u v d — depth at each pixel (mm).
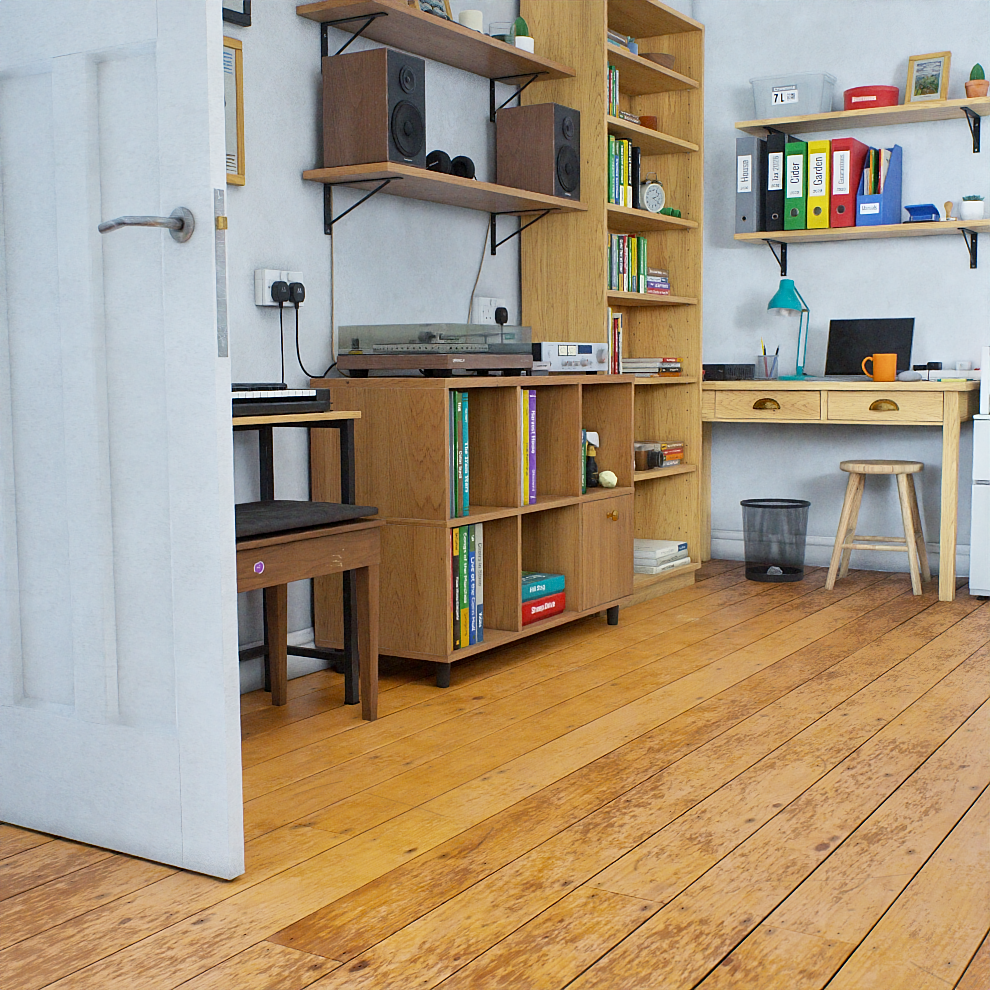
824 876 2136
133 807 2217
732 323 5515
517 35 4089
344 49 3593
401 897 2066
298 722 3089
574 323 4297
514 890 2091
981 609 4440
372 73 3337
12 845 2300
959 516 5110
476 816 2436
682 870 2168
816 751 2829
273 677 3238
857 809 2458
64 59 2148
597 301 4248
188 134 2024
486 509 3575
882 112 4871
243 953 1870
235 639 2103
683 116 4847
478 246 4197
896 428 5205
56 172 2180
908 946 1876
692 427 4937
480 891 2087
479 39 3709
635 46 4537
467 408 3410
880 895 2057
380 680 3499
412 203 3889
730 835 2328
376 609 3085
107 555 2206
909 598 4657
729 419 4952
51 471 2268
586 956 1855
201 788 2131
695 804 2495
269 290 3334
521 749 2860
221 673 2086
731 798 2527
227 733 2097
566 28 4220
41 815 2341
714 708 3189
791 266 5365
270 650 3233
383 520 3066
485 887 2103
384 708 3211
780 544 5475
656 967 1819
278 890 2096
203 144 2010
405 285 3879
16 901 2057
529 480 3695
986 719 3068
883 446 5237
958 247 5025
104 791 2250
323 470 3503
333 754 2832
